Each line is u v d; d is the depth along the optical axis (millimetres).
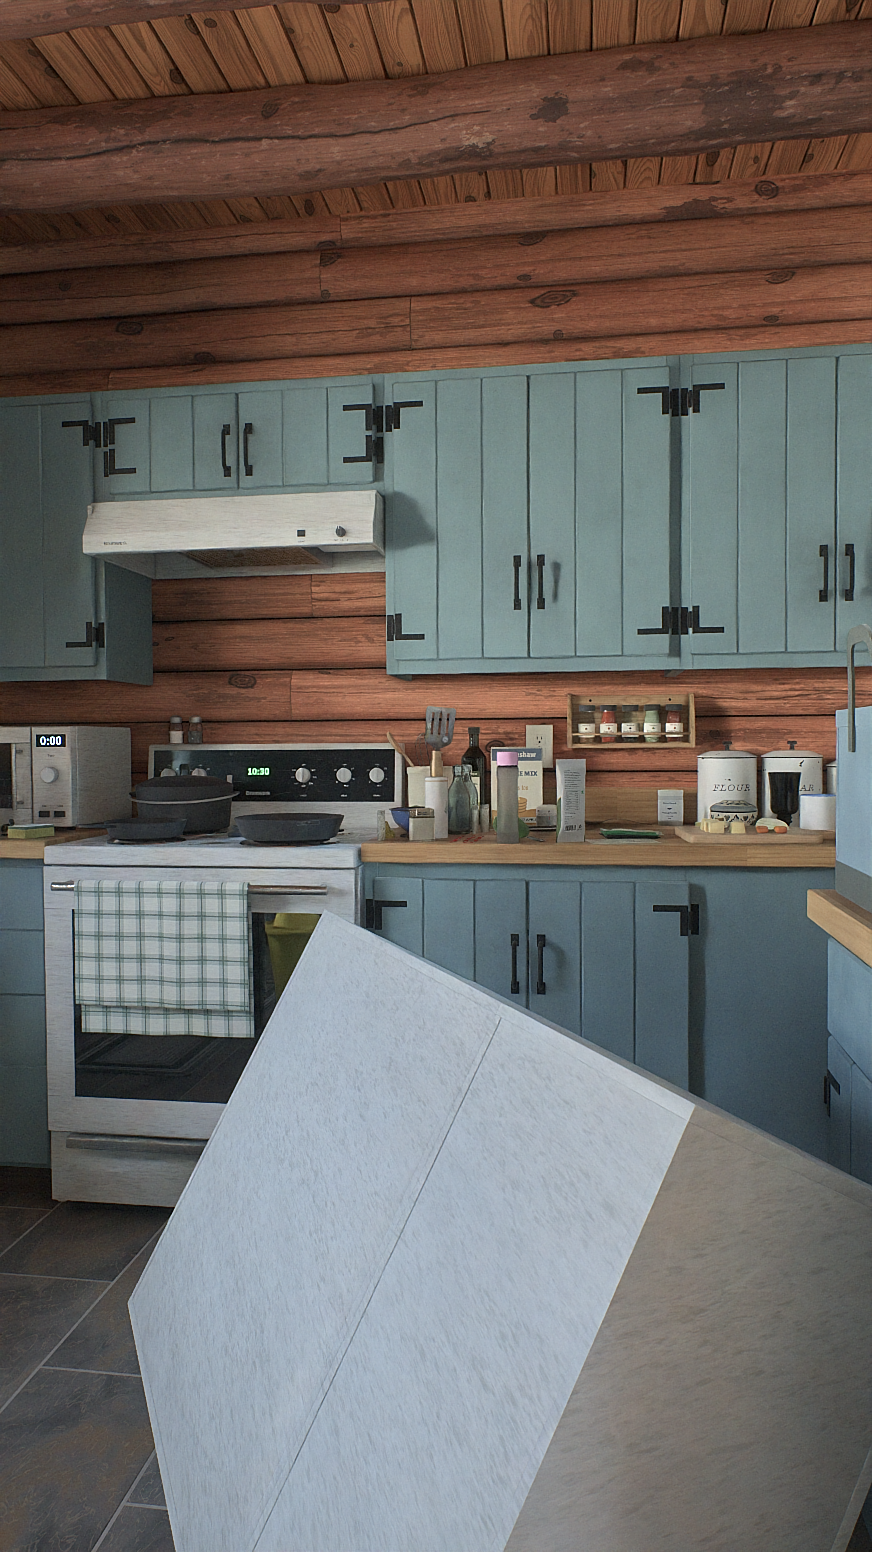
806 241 2806
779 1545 920
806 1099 2295
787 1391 918
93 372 3146
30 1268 2283
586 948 2338
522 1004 2364
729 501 2538
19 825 2607
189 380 3083
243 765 3025
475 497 2632
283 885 2334
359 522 2569
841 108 2191
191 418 2740
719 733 2879
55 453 2802
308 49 2287
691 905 2318
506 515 2622
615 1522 857
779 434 2515
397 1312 1106
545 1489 833
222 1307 1487
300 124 2319
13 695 3198
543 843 2347
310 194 2890
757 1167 901
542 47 2286
